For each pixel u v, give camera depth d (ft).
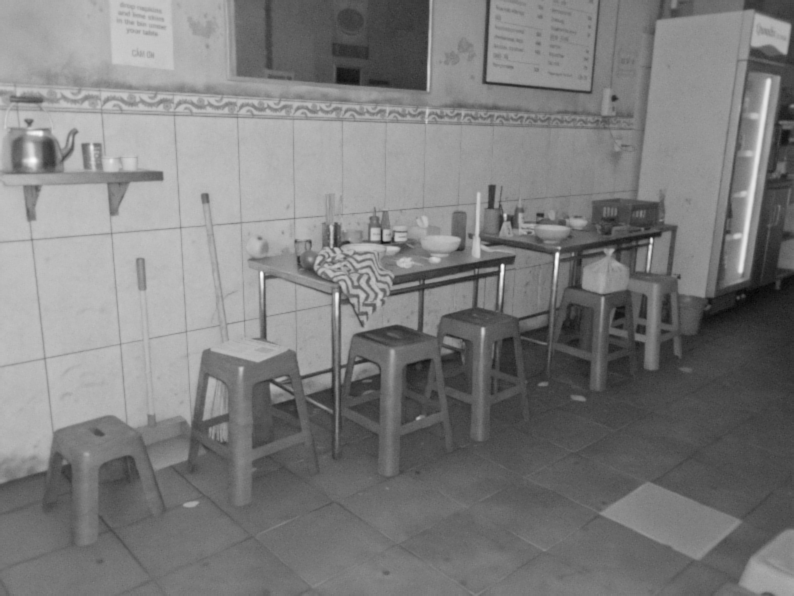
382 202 10.257
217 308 8.725
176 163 7.995
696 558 6.319
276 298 9.304
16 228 6.993
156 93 7.670
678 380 10.922
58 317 7.438
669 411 9.683
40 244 7.175
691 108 13.894
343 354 10.320
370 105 9.736
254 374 7.038
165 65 7.684
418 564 6.146
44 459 7.633
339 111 9.395
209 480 7.528
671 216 14.536
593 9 12.793
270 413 8.269
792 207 17.999
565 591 5.827
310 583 5.860
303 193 9.269
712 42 13.408
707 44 13.483
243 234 8.772
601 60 13.357
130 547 6.308
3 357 7.146
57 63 6.953
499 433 8.855
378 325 10.696
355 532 6.615
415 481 7.598
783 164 17.646
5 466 7.367
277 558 6.204
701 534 6.701
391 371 7.609
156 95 7.675
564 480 7.691
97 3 7.096
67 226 7.319
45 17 6.803
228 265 8.712
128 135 7.564
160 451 8.138
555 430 8.980
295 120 8.964
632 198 15.184
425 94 10.345
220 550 6.296
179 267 8.269
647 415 9.528
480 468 7.922
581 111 13.239
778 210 15.887
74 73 7.077
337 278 7.516
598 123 13.694
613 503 7.235
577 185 13.639
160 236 8.033
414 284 11.059
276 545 6.381
